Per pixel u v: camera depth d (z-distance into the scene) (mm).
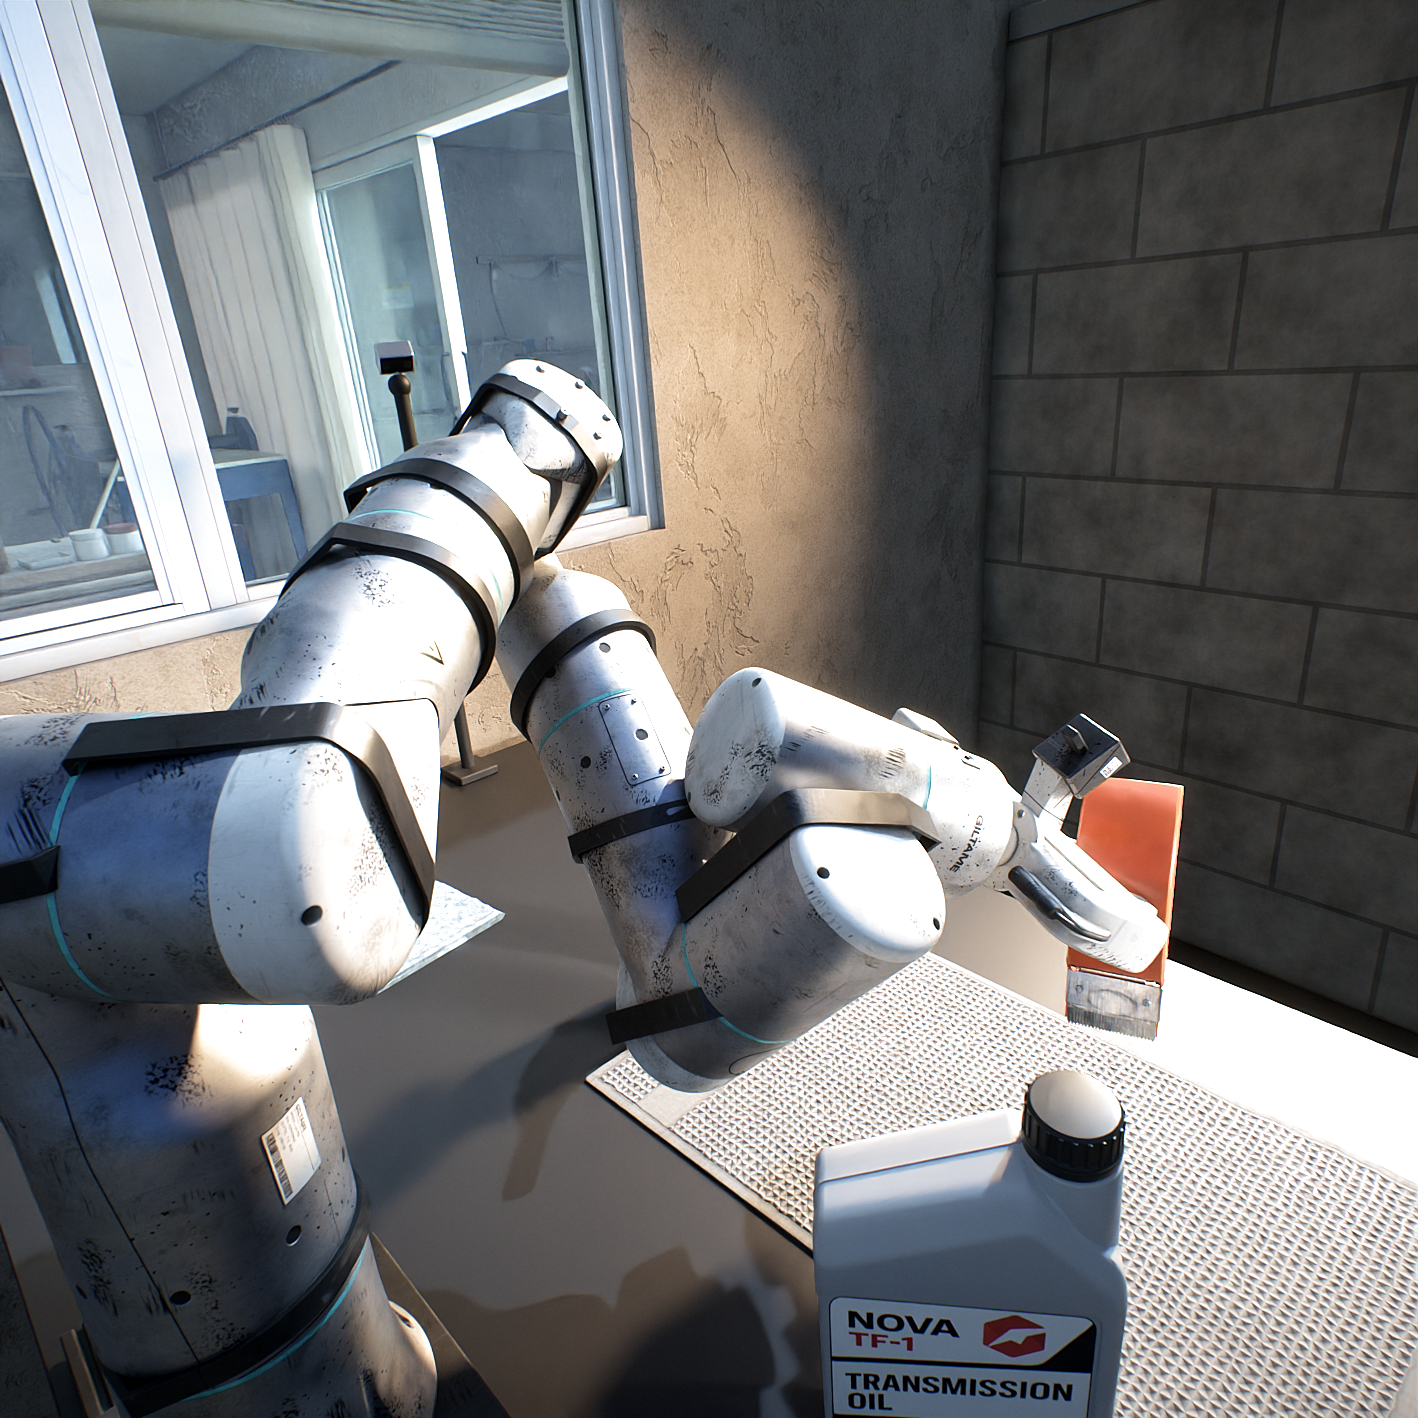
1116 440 2026
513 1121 805
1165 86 1785
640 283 1550
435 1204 736
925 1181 449
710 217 1598
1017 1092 792
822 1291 464
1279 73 1661
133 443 1175
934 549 2199
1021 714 2390
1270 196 1716
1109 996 739
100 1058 415
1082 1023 753
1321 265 1692
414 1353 582
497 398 668
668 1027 580
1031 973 930
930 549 2189
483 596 538
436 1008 947
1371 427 1705
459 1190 746
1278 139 1686
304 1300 478
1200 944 2226
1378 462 1713
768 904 522
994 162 2022
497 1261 688
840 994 530
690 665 1796
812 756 562
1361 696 1838
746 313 1692
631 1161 758
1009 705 2408
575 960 1000
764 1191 721
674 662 1769
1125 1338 607
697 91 1529
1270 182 1711
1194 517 1958
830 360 1849
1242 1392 576
